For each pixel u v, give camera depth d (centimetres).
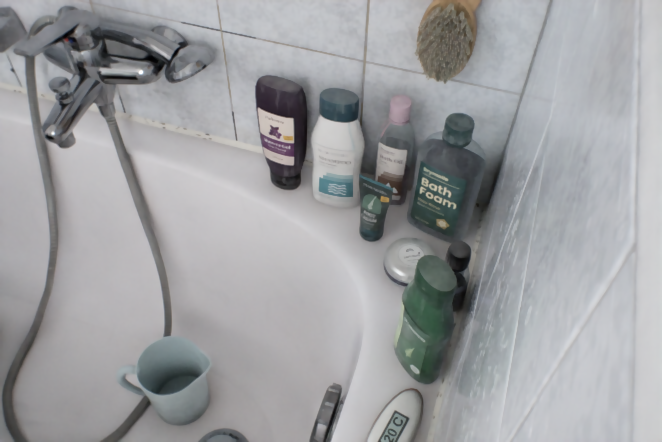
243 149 96.2
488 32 69.2
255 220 92.6
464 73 74.1
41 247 123.2
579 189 19.2
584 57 26.4
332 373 99.3
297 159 85.3
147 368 105.1
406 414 66.9
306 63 80.8
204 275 110.4
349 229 86.1
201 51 79.4
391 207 88.9
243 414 109.7
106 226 112.1
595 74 22.2
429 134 82.8
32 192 112.7
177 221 103.0
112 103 87.6
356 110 75.9
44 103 102.8
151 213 104.4
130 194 103.0
